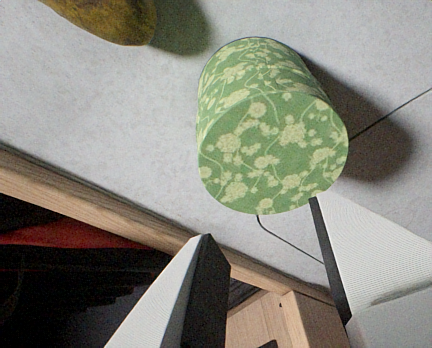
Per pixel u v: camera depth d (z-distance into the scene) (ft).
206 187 0.462
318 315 1.410
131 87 0.471
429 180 1.050
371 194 1.026
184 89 0.515
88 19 0.320
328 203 0.189
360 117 0.730
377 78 0.637
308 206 0.979
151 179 0.670
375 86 0.656
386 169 0.937
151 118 0.539
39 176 0.507
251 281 1.143
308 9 0.459
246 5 0.425
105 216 0.633
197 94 0.536
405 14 0.511
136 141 0.568
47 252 0.560
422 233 1.379
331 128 0.444
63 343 2.380
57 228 0.591
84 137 0.511
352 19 0.497
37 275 0.627
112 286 0.793
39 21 0.364
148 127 0.553
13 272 0.588
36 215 0.565
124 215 0.673
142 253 0.768
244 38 0.467
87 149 0.534
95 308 2.076
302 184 0.534
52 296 0.729
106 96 0.466
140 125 0.541
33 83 0.415
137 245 0.757
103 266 0.673
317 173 0.522
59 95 0.439
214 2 0.407
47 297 0.718
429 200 1.162
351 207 0.177
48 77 0.415
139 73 0.456
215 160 0.424
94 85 0.445
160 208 0.762
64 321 2.529
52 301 0.727
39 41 0.380
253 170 0.468
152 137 0.577
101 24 0.328
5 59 0.384
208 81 0.441
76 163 0.548
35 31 0.371
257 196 0.522
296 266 1.282
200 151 0.400
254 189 0.505
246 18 0.442
